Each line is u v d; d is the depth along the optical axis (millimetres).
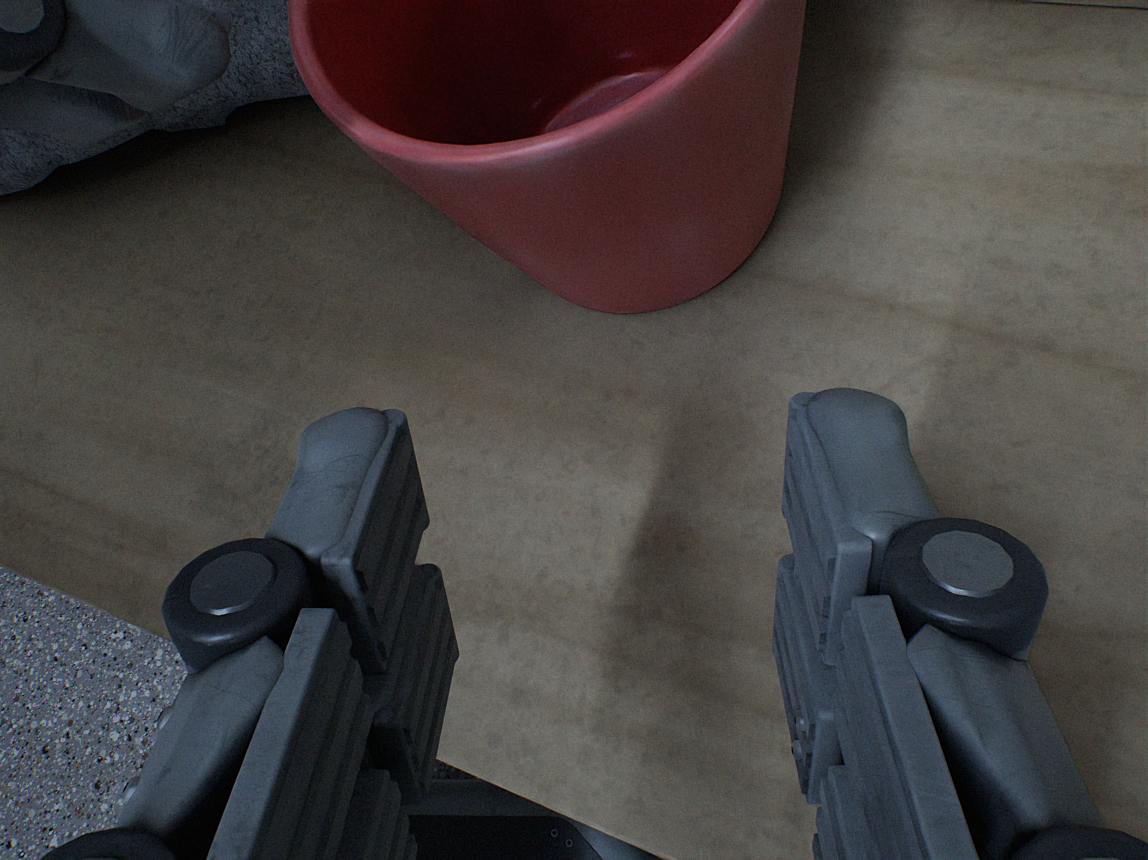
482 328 273
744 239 239
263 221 313
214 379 296
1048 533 209
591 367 258
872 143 255
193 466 287
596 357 258
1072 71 245
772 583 224
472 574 248
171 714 94
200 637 94
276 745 84
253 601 97
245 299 304
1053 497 212
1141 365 216
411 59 232
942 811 74
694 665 223
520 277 275
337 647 96
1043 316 226
